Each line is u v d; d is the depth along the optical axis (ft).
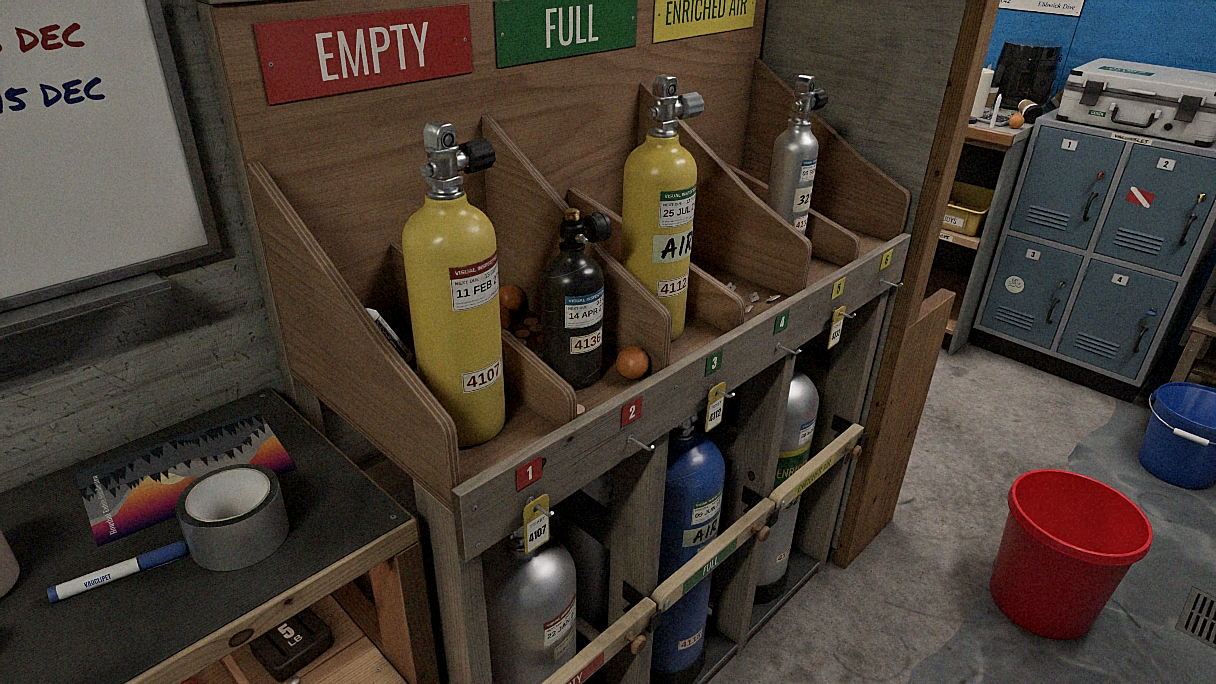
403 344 3.861
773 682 6.010
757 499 5.386
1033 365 10.137
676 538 4.999
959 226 9.747
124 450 3.498
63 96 2.887
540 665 4.187
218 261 3.575
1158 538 7.449
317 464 3.443
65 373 3.283
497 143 4.094
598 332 3.639
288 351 3.796
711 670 5.935
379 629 3.906
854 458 5.887
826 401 6.237
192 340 3.625
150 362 3.522
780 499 5.339
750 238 4.708
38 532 3.050
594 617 5.945
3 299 2.980
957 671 6.120
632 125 4.996
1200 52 8.899
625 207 3.832
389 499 3.256
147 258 3.310
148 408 3.594
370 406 3.288
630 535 4.458
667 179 3.645
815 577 6.944
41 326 2.924
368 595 4.324
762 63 5.686
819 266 5.039
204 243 3.459
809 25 5.454
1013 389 9.679
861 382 5.936
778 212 4.754
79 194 3.041
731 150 5.905
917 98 5.099
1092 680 6.075
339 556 2.975
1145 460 8.333
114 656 2.572
